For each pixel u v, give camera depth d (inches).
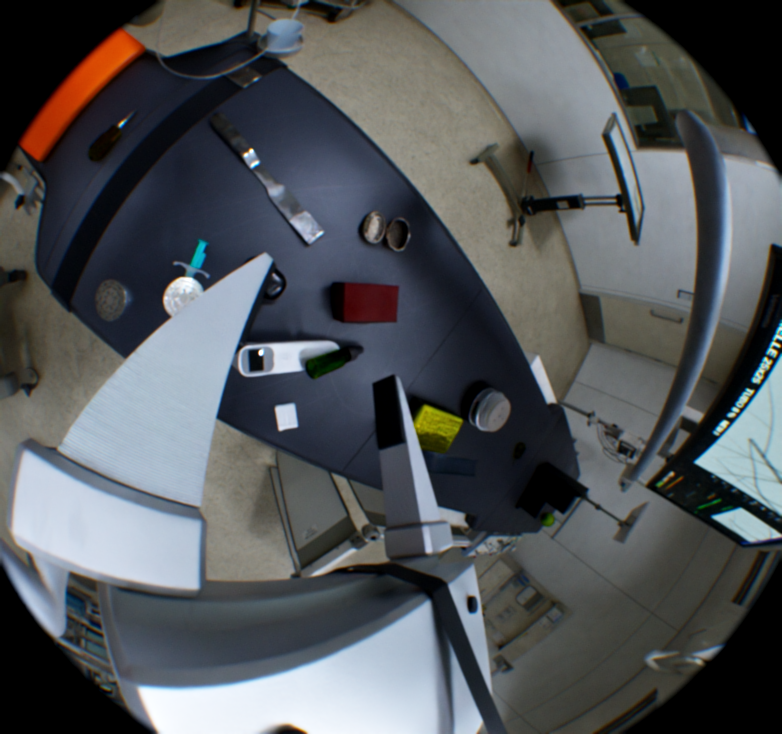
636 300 67.19
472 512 29.49
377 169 11.66
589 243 67.32
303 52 23.04
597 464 81.84
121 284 7.17
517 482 33.25
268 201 9.88
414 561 2.45
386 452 3.77
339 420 15.59
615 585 46.69
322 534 29.18
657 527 47.85
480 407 19.10
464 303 17.38
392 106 36.77
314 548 27.76
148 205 6.89
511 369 22.61
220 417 12.17
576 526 73.80
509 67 29.73
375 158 11.36
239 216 9.50
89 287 6.32
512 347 21.73
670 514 46.16
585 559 62.61
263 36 4.41
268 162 9.07
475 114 44.95
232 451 45.70
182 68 3.66
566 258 80.59
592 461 84.21
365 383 15.65
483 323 18.90
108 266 6.69
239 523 50.89
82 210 4.55
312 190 10.63
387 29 25.06
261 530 54.58
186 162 7.04
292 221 10.60
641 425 74.20
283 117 8.27
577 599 53.62
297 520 32.72
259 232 10.25
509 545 50.01
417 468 3.58
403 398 4.27
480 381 20.84
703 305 4.84
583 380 106.25
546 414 30.33
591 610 46.37
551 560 72.04
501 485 30.51
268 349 10.93
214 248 9.46
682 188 23.59
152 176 6.37
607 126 20.31
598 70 15.34
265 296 10.50
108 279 6.89
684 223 30.23
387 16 22.19
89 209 4.81
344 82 30.39
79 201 4.17
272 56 5.69
